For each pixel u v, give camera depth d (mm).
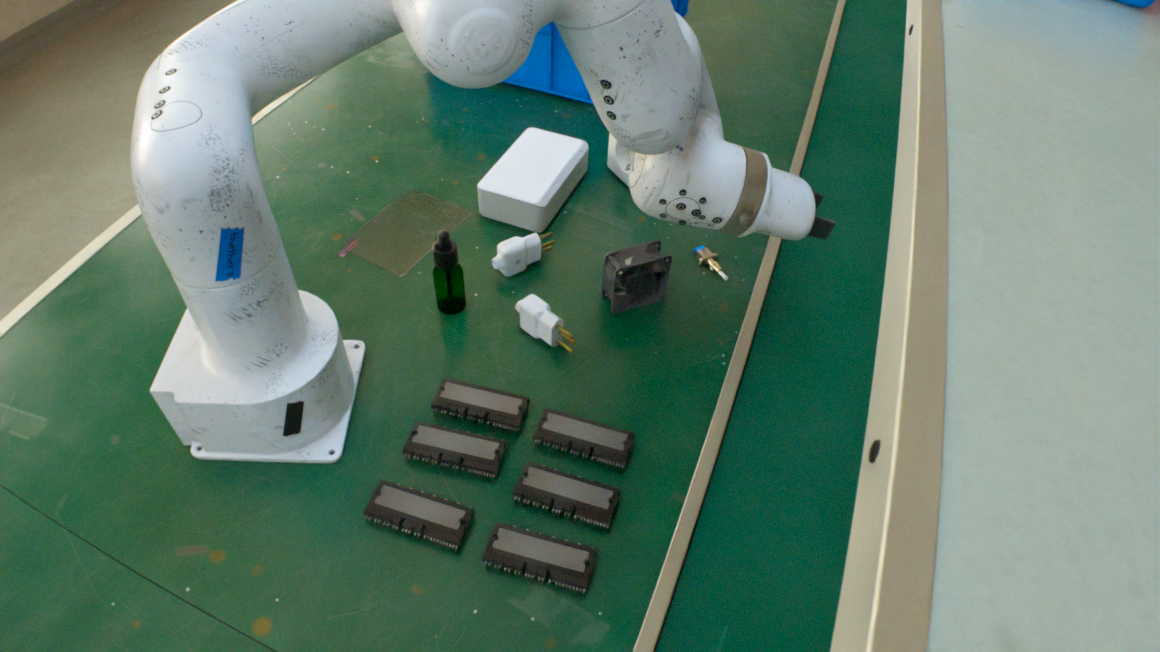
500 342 666
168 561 497
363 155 865
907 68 414
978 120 332
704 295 723
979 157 308
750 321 692
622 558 524
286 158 856
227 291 461
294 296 520
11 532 498
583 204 816
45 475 536
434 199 810
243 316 480
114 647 448
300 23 485
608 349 667
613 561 522
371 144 883
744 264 759
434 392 622
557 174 785
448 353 654
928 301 237
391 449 579
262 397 517
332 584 497
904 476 189
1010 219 276
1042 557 174
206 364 534
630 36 452
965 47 393
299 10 480
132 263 716
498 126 923
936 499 184
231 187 417
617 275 663
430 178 838
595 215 803
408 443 569
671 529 543
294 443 559
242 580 493
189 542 509
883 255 782
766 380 650
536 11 421
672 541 529
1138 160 320
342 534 525
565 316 693
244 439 545
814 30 1195
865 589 175
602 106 511
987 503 185
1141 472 193
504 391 627
